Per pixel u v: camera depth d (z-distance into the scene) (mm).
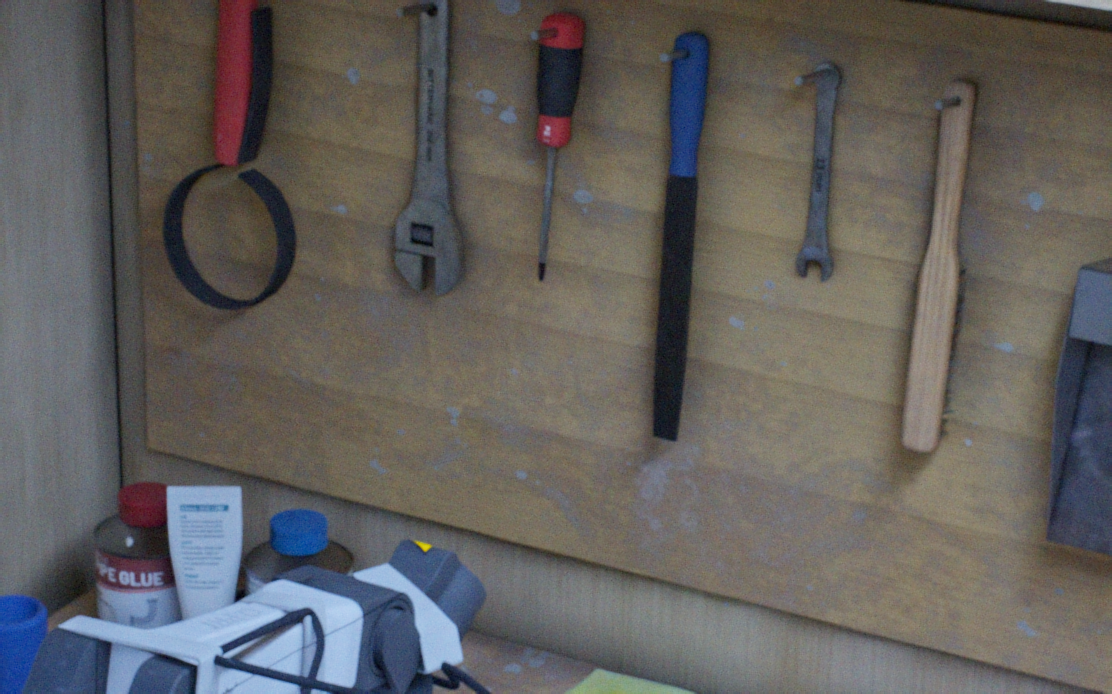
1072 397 2177
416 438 2526
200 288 2532
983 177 2196
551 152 2332
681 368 2341
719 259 2326
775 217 2290
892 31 2192
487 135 2390
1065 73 2138
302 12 2436
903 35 2189
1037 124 2162
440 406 2503
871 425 2311
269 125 2490
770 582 2403
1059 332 2208
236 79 2449
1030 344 2223
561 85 2304
